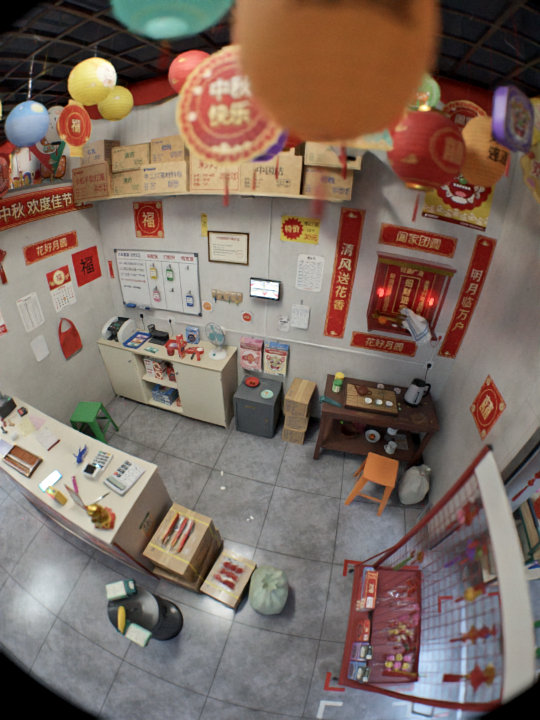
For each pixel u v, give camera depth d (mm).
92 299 2470
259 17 154
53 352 2069
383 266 2014
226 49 498
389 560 1733
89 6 933
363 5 125
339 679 915
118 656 905
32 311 1779
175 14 243
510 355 1458
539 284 1220
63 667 654
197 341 2688
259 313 2475
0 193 1072
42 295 1857
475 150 853
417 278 1989
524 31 751
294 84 198
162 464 2367
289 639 1227
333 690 897
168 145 1611
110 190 1837
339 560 1750
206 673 956
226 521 1980
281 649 1162
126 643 1008
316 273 2176
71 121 1019
